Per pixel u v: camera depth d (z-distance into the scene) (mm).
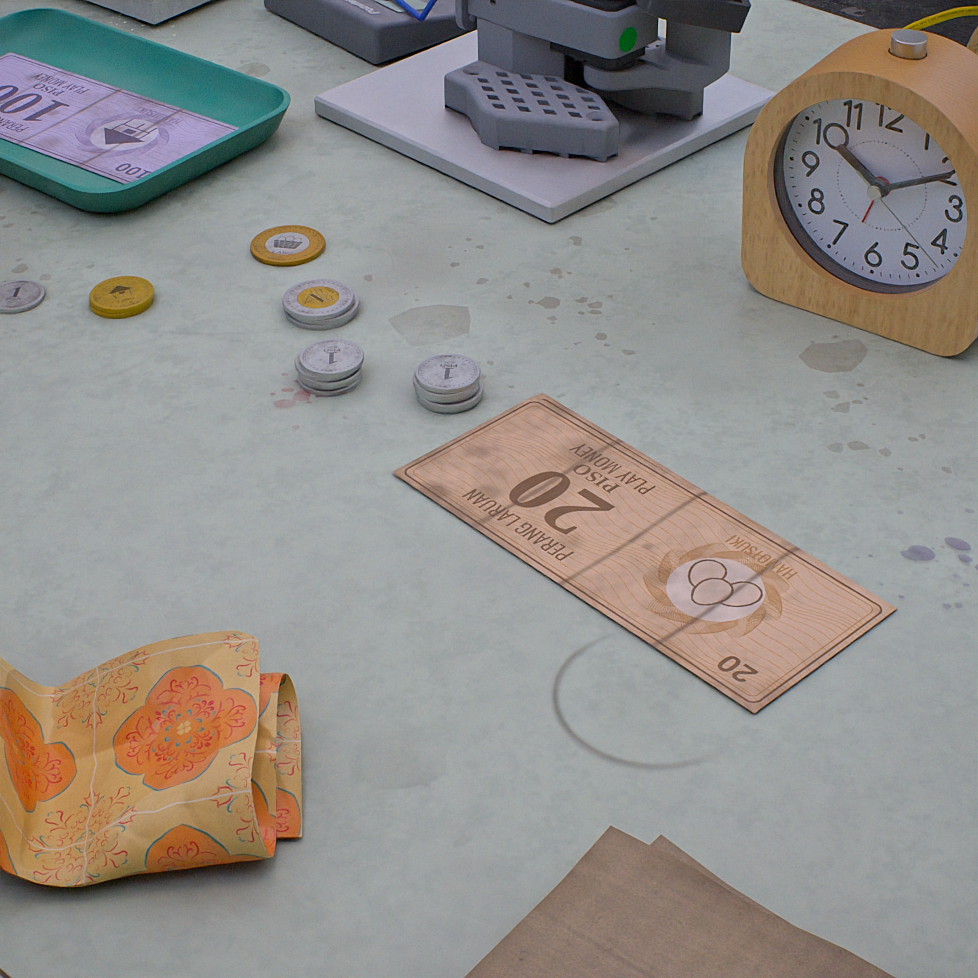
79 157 823
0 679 537
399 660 571
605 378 687
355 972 478
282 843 513
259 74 896
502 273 746
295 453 654
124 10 948
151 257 761
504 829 516
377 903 496
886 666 564
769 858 506
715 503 626
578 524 619
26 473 648
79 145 832
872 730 543
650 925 473
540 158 801
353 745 543
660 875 486
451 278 743
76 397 684
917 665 564
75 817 513
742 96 846
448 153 806
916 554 605
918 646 571
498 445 654
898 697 553
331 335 713
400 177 810
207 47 922
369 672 567
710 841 511
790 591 590
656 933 471
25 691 547
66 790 522
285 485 640
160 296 737
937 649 569
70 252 766
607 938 470
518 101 809
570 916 476
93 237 776
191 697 526
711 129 823
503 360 697
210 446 658
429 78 865
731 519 619
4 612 591
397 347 705
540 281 740
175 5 943
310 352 685
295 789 523
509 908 494
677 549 607
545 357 698
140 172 810
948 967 474
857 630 575
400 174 812
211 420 671
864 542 610
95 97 871
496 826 517
